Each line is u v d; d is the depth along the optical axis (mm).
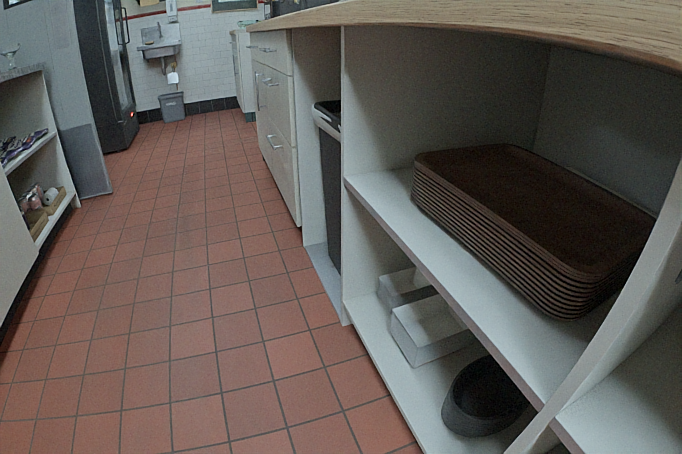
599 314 400
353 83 696
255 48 1709
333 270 1298
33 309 1058
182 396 833
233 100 3747
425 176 601
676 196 161
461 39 720
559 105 844
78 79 1533
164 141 2832
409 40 684
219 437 739
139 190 1968
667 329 353
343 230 881
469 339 780
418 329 815
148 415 769
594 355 240
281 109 1280
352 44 652
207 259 1375
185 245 1461
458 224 538
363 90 711
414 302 831
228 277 1279
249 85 3047
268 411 812
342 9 522
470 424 569
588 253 398
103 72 2274
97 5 2006
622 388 295
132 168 2303
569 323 394
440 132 832
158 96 3297
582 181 563
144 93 3342
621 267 363
